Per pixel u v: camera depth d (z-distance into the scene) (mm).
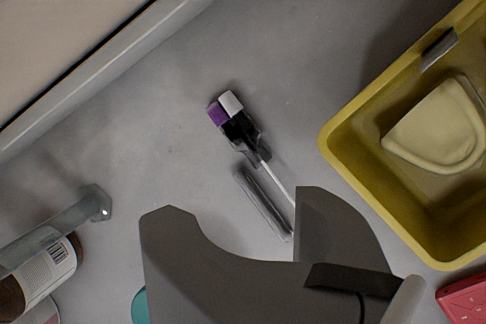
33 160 477
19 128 400
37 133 436
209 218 424
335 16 328
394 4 313
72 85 366
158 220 218
